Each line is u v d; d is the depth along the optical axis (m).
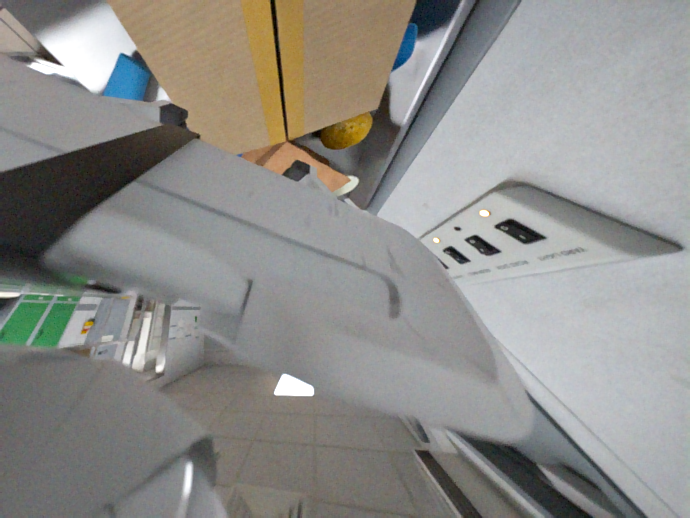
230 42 0.171
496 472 0.622
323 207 0.063
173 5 0.150
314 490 1.208
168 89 0.206
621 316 0.237
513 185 0.284
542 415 0.382
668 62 0.156
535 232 0.248
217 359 4.824
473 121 0.299
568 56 0.198
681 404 0.221
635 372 0.245
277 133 0.259
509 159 0.276
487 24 0.239
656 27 0.155
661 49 0.157
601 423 0.303
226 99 0.216
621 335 0.243
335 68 0.198
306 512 1.051
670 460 0.248
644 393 0.245
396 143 0.426
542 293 0.306
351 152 0.544
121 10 0.152
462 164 0.340
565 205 0.235
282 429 1.874
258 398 2.624
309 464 1.418
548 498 0.507
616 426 0.286
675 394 0.222
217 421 2.140
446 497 0.669
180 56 0.179
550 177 0.245
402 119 0.378
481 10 0.239
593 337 0.270
